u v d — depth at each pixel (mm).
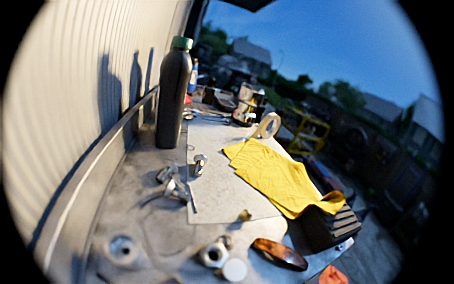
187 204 198
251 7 3052
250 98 495
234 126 529
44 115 67
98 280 62
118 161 216
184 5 619
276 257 138
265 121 458
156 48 431
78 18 66
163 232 148
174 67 214
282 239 177
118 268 86
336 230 148
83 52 102
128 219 144
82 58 105
